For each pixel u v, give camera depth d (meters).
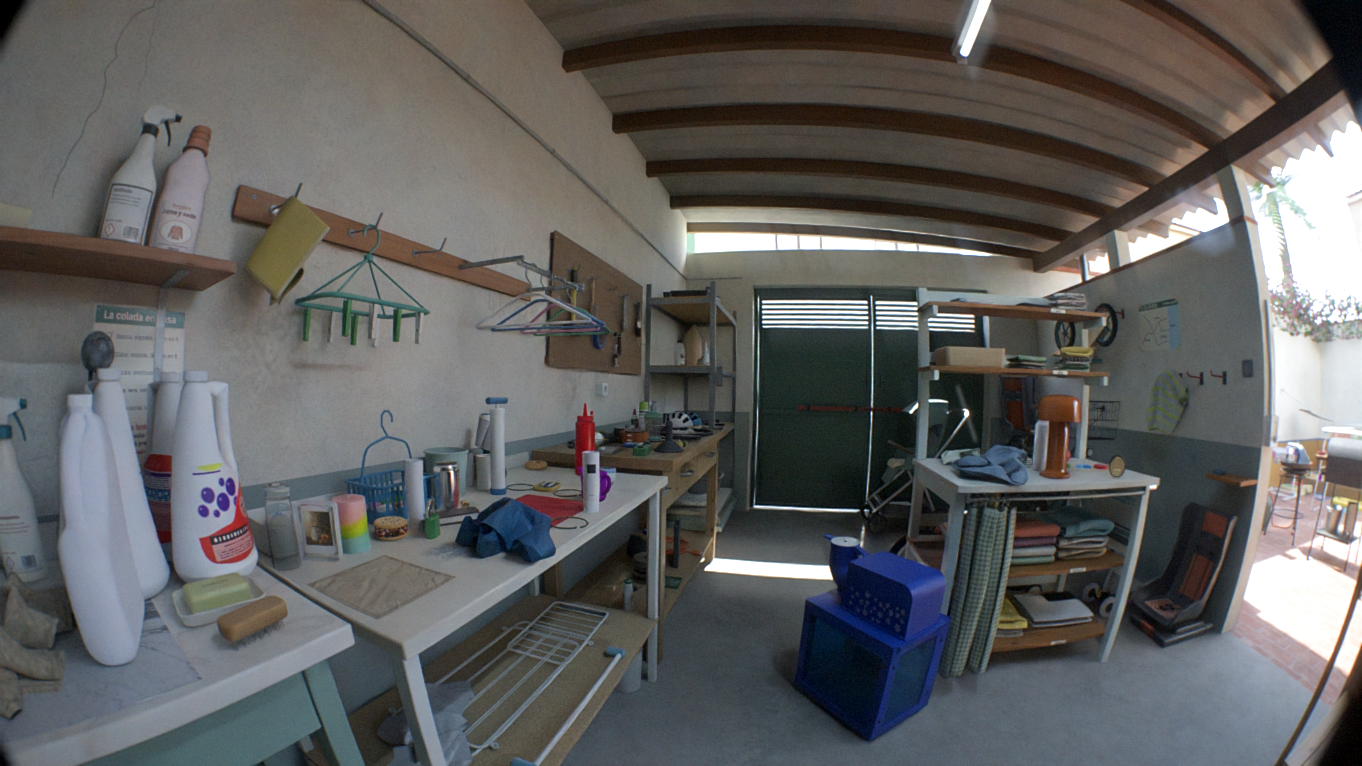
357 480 0.970
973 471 1.376
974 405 3.711
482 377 1.480
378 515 0.841
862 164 2.636
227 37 0.428
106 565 0.174
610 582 1.988
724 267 4.207
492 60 1.322
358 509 0.690
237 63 0.482
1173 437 1.510
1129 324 1.958
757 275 4.121
